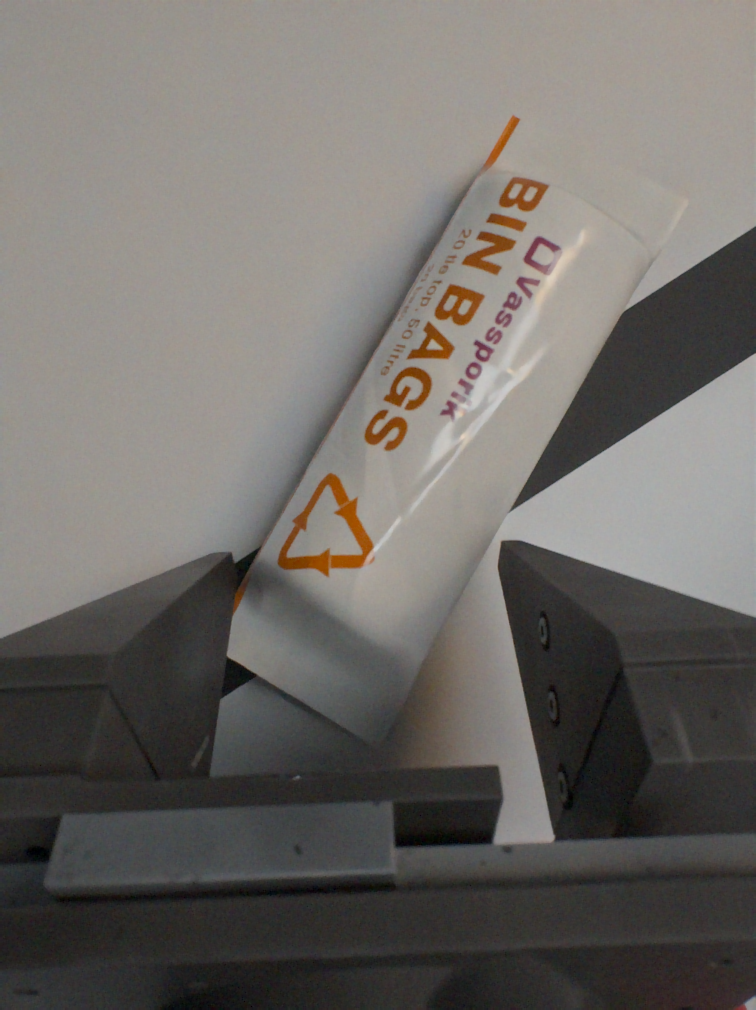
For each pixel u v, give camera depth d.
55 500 0.230
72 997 0.084
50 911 0.078
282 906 0.078
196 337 0.231
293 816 0.085
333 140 0.233
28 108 0.238
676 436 0.221
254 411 0.228
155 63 0.237
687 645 0.102
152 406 0.230
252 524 0.226
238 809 0.086
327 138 0.233
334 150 0.232
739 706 0.097
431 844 0.096
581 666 0.121
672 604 0.118
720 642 0.102
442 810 0.088
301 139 0.233
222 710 0.223
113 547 0.228
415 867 0.086
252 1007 0.079
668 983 0.089
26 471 0.231
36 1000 0.085
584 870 0.085
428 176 0.230
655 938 0.075
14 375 0.233
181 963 0.075
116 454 0.230
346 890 0.084
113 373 0.231
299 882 0.082
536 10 0.232
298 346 0.229
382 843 0.082
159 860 0.082
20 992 0.082
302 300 0.230
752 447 0.220
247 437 0.228
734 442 0.220
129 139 0.236
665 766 0.093
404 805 0.087
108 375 0.231
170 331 0.231
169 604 0.133
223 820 0.085
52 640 0.112
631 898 0.078
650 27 0.230
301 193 0.232
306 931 0.076
